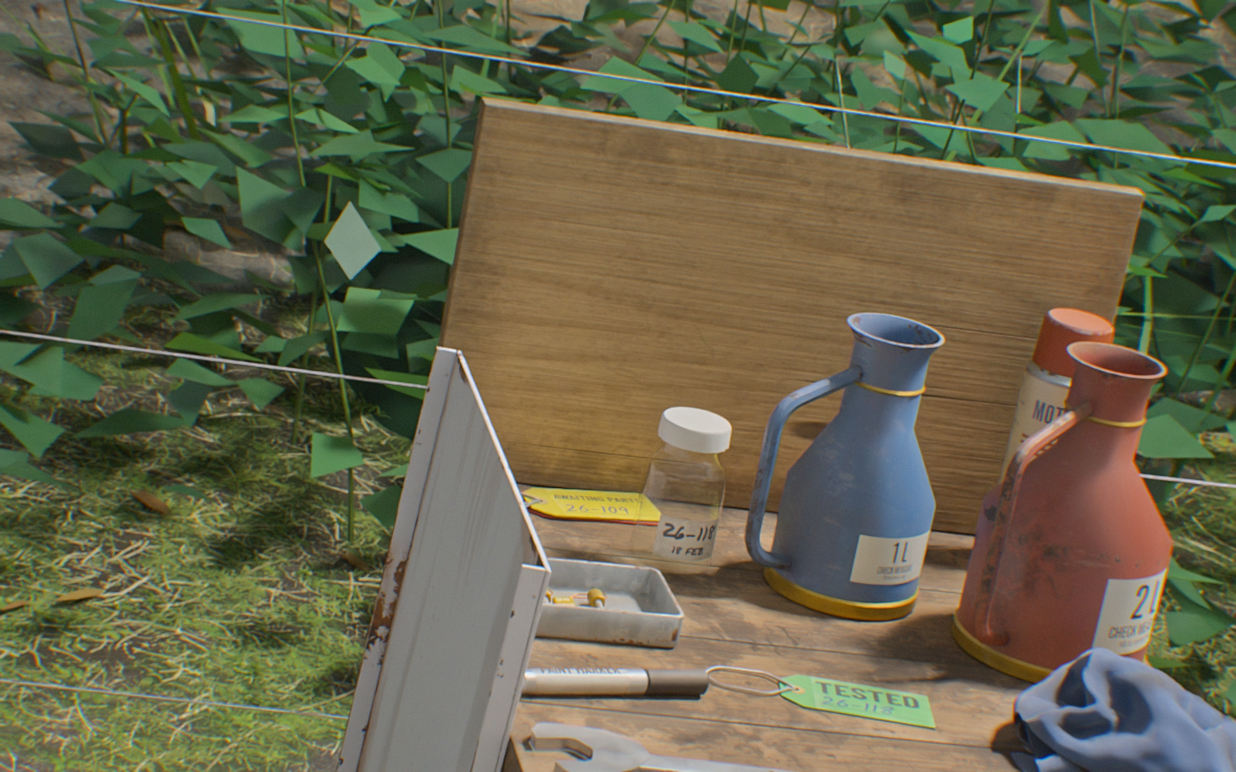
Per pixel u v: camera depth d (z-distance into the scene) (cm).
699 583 265.0
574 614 248.7
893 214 275.8
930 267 277.9
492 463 249.3
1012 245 278.5
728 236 274.0
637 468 279.4
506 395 275.2
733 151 271.7
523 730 233.3
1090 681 245.3
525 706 237.1
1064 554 255.2
